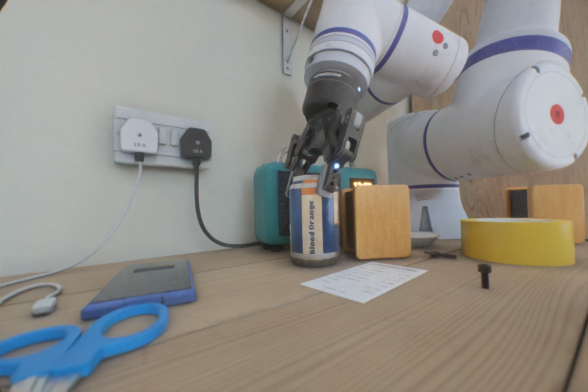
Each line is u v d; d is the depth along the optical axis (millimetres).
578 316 163
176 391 104
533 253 292
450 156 460
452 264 309
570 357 122
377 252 344
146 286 217
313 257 305
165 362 124
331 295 213
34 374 107
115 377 114
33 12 349
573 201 430
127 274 260
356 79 345
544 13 404
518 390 100
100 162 391
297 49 645
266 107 581
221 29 521
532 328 149
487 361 119
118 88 408
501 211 733
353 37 325
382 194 348
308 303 196
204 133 434
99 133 391
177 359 126
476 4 782
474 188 787
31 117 346
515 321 158
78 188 374
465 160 439
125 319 175
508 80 373
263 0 572
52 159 358
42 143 352
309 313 178
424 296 204
